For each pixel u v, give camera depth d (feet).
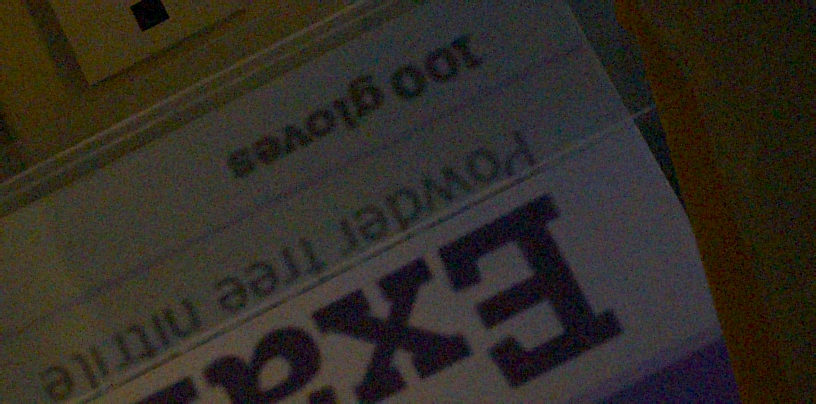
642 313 0.954
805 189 0.173
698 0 0.210
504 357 0.956
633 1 0.238
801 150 0.177
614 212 0.966
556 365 0.953
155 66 1.463
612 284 0.959
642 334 0.952
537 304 0.960
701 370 0.945
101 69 1.458
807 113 0.179
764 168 0.182
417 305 0.965
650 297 0.955
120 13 1.466
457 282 0.966
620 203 0.967
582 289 0.959
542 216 0.969
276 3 1.465
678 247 0.959
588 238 0.965
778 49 0.191
